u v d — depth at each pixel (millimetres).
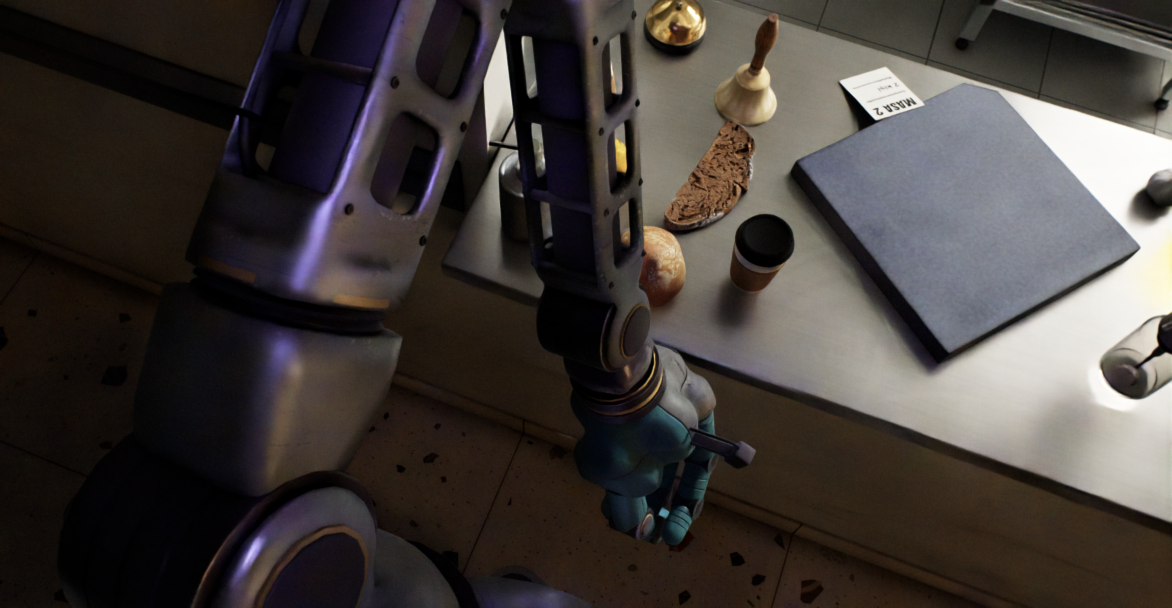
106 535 489
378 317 517
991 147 1260
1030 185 1236
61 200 1956
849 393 1133
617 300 776
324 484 512
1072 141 1307
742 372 1141
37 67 1493
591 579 1991
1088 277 1180
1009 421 1125
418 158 1301
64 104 1571
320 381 488
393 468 2078
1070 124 1319
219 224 494
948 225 1205
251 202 490
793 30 1375
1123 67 2650
